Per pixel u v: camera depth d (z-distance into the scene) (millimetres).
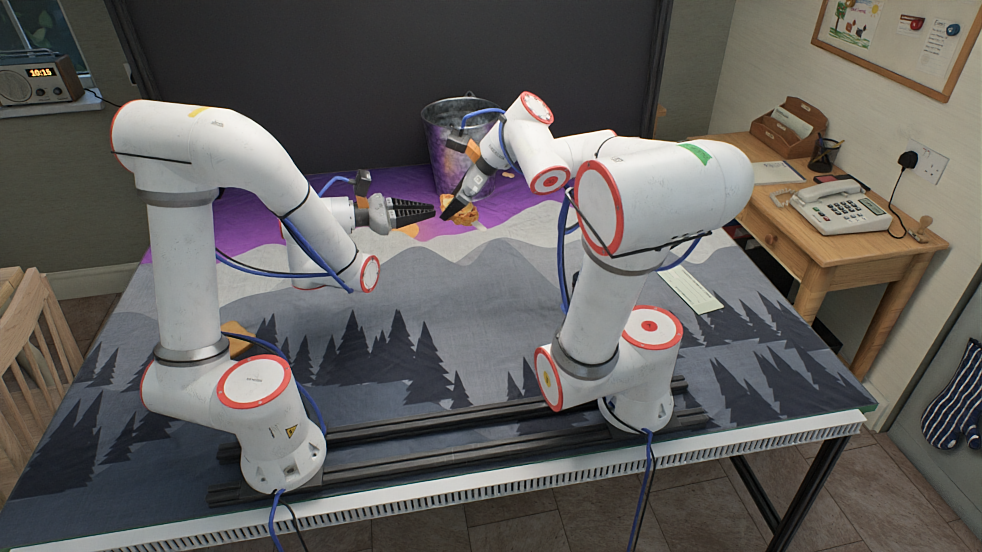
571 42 1932
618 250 663
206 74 1784
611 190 635
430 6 1786
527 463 1088
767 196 1889
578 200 722
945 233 1697
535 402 1171
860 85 1934
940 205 1701
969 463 1742
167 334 925
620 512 1830
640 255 691
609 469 1097
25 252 2558
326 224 1000
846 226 1681
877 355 2015
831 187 1773
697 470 1949
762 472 1939
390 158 2062
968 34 1535
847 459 1975
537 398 1174
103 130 2325
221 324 1409
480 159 1160
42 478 1069
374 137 2005
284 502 983
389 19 1787
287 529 1030
